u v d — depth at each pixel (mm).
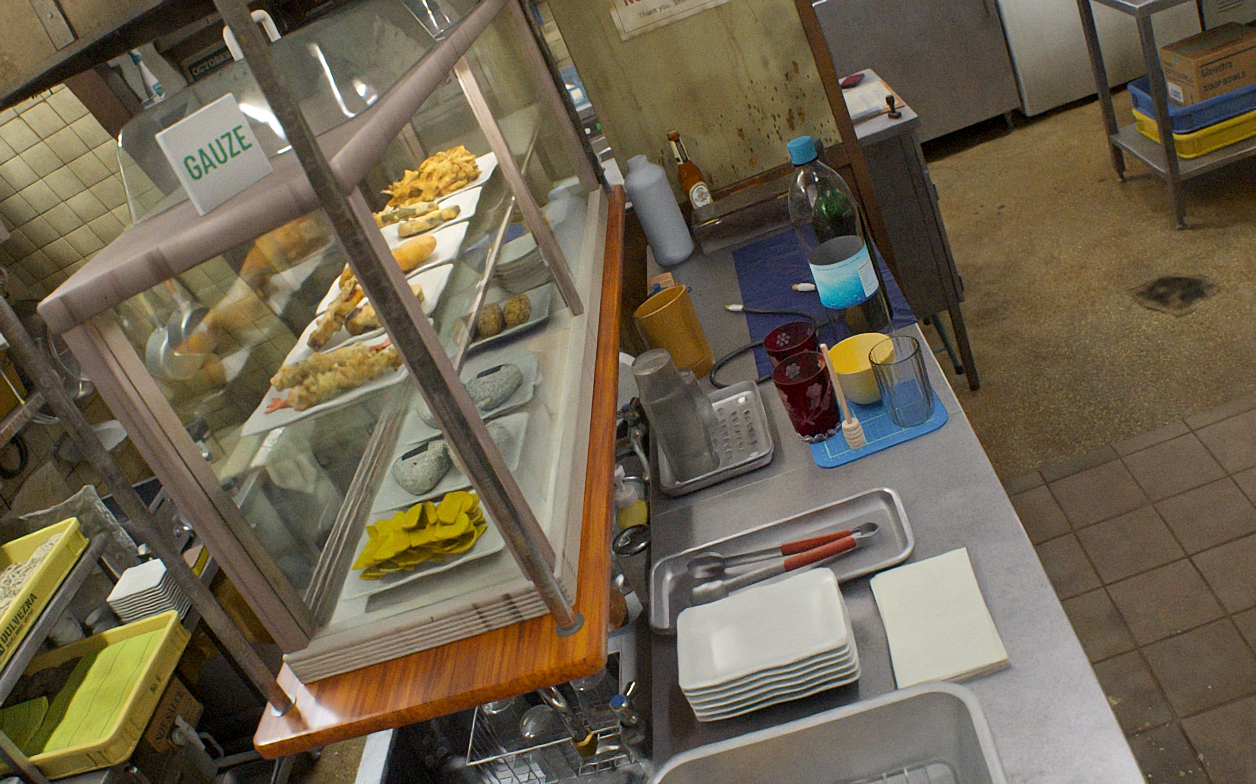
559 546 970
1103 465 2437
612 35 2001
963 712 804
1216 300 2783
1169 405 2508
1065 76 4275
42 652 2371
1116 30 4166
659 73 2035
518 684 899
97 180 2792
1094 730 805
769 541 1198
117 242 925
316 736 943
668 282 1817
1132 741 1779
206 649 2701
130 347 886
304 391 944
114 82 2595
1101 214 3478
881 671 964
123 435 2987
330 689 989
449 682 926
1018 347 3018
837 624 951
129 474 3252
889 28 4187
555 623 939
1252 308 2679
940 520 1110
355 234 747
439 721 1478
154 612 2373
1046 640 908
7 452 2749
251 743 2682
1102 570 2161
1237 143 3086
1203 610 1947
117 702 2077
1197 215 3205
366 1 1085
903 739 840
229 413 3615
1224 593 1957
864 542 1117
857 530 1132
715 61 2020
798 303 1687
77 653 2352
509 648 935
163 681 2143
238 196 811
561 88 1901
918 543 1094
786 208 1968
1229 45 3030
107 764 1951
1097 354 2821
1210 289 2839
